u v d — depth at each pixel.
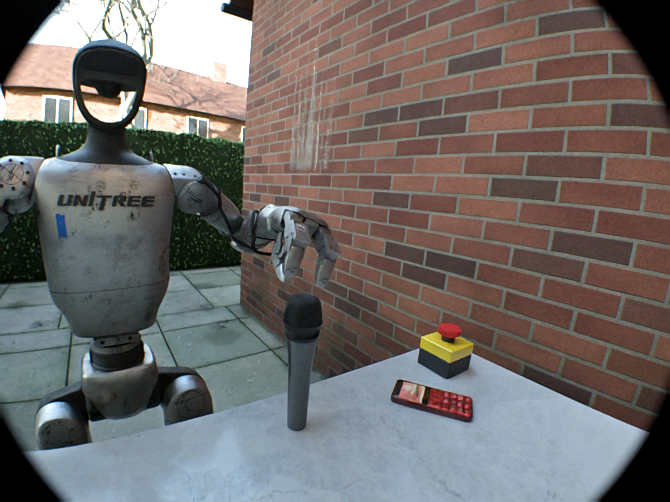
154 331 2.268
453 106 1.154
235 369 1.895
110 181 0.457
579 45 0.797
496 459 0.357
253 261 2.672
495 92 1.023
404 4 1.287
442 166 1.211
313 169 1.900
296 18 1.969
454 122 1.157
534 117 0.931
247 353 2.096
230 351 2.102
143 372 0.548
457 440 0.391
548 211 0.923
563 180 0.882
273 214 0.532
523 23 0.917
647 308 0.721
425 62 1.234
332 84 1.714
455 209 1.179
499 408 0.459
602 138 0.787
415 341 1.359
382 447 0.375
